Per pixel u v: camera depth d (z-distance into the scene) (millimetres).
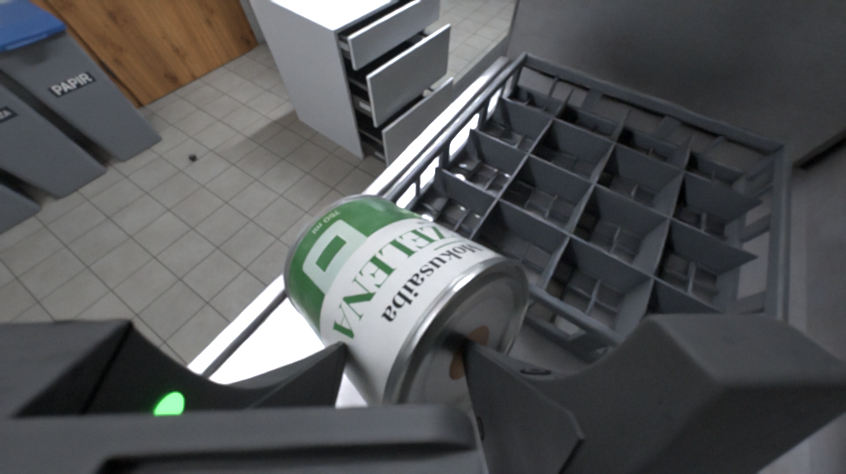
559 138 586
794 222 539
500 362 95
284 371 85
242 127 1891
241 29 2216
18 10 1282
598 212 516
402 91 1457
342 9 1261
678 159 550
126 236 1465
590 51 672
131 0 1688
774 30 505
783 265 379
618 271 425
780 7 485
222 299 1316
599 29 635
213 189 1629
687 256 480
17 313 1263
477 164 575
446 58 1609
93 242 1443
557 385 62
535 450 70
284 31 1376
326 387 110
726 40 544
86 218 1512
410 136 1651
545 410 65
